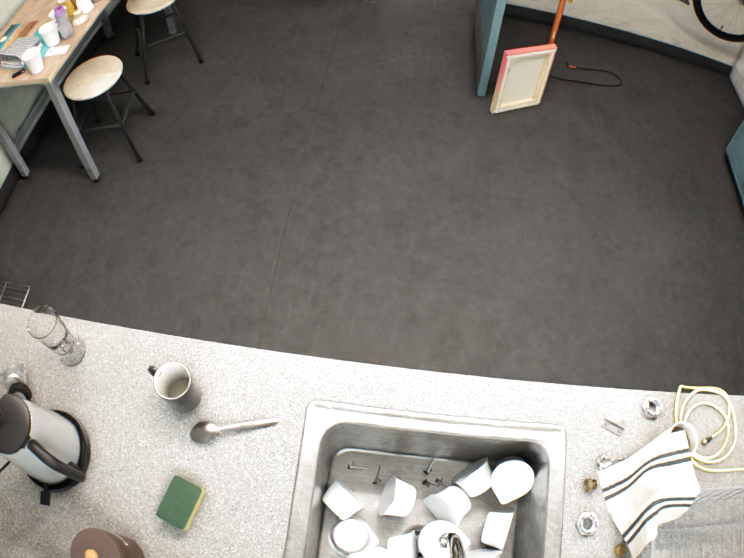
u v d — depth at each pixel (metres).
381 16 3.194
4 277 2.259
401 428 1.095
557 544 0.975
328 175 2.555
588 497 1.025
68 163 2.593
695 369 2.127
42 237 2.370
